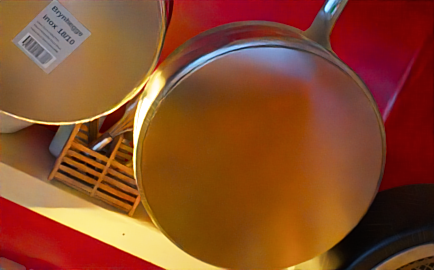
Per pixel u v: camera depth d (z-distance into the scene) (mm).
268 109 444
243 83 437
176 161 448
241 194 460
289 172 459
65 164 859
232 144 449
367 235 492
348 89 445
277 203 465
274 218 468
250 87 438
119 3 406
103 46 416
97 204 847
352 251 490
